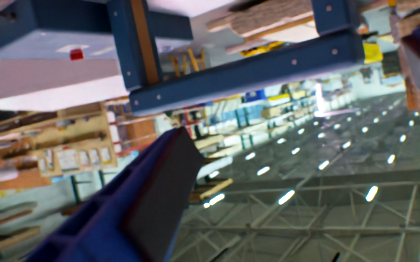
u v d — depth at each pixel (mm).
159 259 56
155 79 700
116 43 682
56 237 51
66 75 1452
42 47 680
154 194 61
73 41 684
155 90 651
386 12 7266
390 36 12527
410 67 63
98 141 4709
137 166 65
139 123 10654
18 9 597
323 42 484
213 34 5822
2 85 1435
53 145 5383
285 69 517
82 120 4940
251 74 546
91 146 4930
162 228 60
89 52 804
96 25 675
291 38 5527
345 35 469
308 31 5233
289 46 514
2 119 5410
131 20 670
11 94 1439
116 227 53
